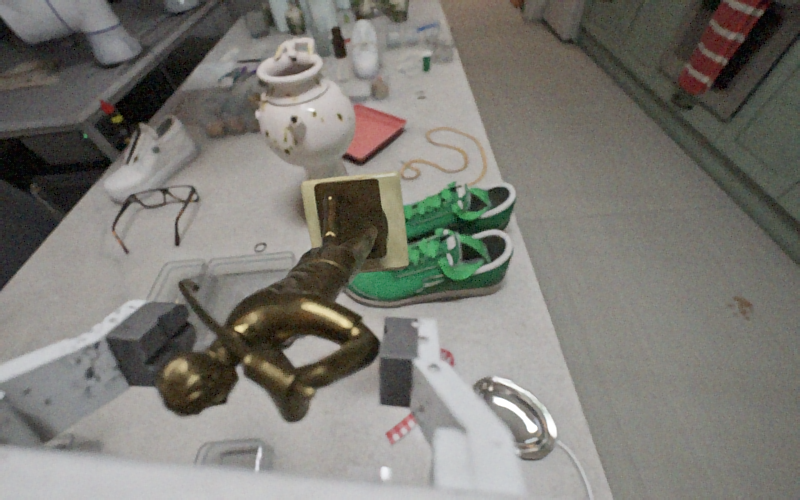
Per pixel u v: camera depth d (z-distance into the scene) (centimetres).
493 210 49.7
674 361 109.1
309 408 7.4
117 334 7.8
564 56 258.7
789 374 103.1
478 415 5.9
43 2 124.5
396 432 38.8
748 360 106.9
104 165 186.0
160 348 8.6
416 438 38.3
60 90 136.8
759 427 95.4
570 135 193.2
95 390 7.8
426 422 7.2
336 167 55.4
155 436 41.5
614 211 152.9
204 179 76.2
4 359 51.2
